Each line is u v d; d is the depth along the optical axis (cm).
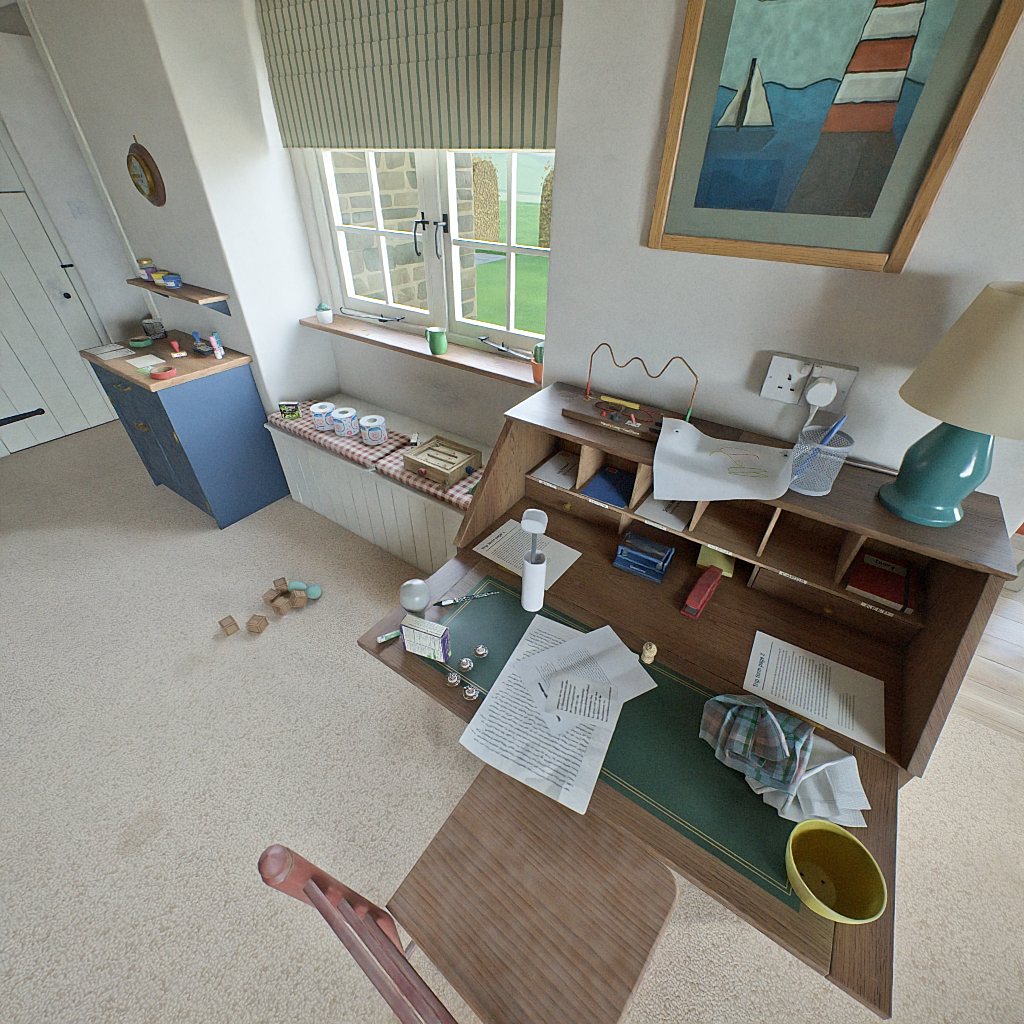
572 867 86.6
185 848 126.2
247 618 189.0
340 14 147.6
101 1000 103.5
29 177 256.0
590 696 79.4
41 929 112.8
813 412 91.3
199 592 199.9
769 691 80.8
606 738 73.9
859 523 77.1
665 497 92.1
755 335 94.8
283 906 116.7
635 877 85.5
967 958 110.5
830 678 83.0
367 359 230.3
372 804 135.3
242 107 175.1
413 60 140.8
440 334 179.2
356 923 58.5
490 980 74.6
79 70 181.9
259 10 164.0
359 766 143.7
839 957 54.0
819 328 88.2
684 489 89.5
